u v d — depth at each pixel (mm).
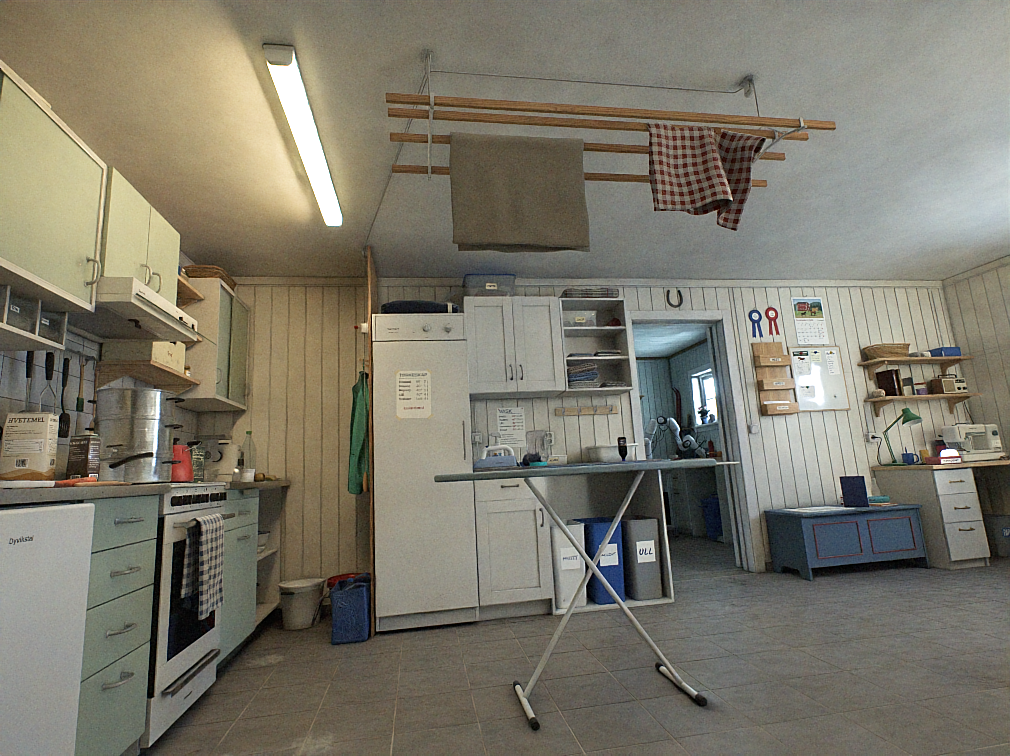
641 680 2163
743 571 4126
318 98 2083
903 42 1971
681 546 5511
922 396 4339
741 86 2148
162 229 2454
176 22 1708
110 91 1984
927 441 4521
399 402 3234
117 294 1976
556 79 2032
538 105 1678
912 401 4572
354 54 1878
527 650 2604
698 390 6978
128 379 2764
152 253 2354
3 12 1638
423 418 3240
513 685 2147
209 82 1968
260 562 3480
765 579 3812
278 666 2583
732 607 3146
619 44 1903
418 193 2824
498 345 3728
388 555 3058
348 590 2947
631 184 2859
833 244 3846
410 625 3039
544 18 1774
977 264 4454
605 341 4184
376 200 2870
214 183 2621
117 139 2255
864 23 1873
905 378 4483
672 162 1869
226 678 2461
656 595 3376
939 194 3177
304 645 2893
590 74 2040
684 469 6278
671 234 3517
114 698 1564
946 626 2597
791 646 2451
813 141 2563
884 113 2381
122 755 1714
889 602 3060
